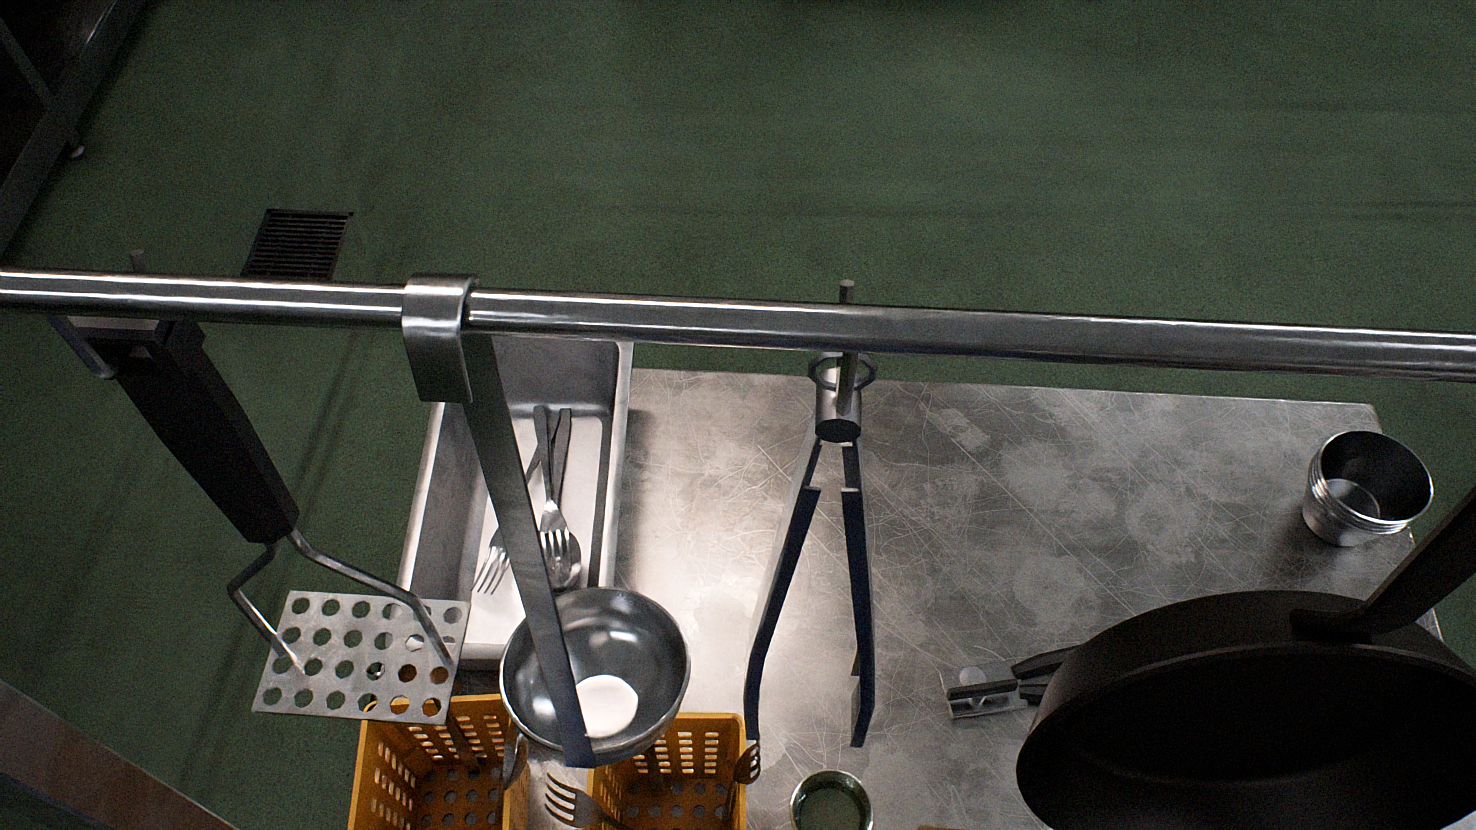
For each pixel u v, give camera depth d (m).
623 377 1.022
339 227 2.488
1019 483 1.063
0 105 2.509
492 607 1.007
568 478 1.079
